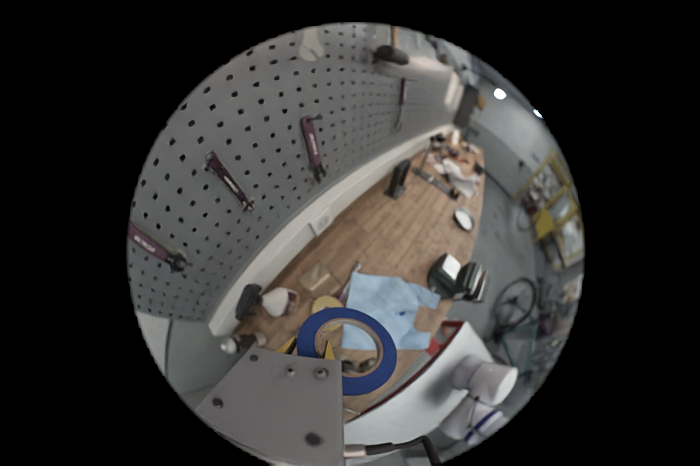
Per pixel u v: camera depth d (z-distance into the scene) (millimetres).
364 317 186
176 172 54
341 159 363
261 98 90
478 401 136
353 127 293
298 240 403
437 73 198
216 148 98
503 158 1677
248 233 268
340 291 498
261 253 349
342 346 417
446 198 692
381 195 674
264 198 267
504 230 1724
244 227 249
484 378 203
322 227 453
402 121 383
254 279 323
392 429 252
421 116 475
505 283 1335
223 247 220
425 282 510
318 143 261
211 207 152
